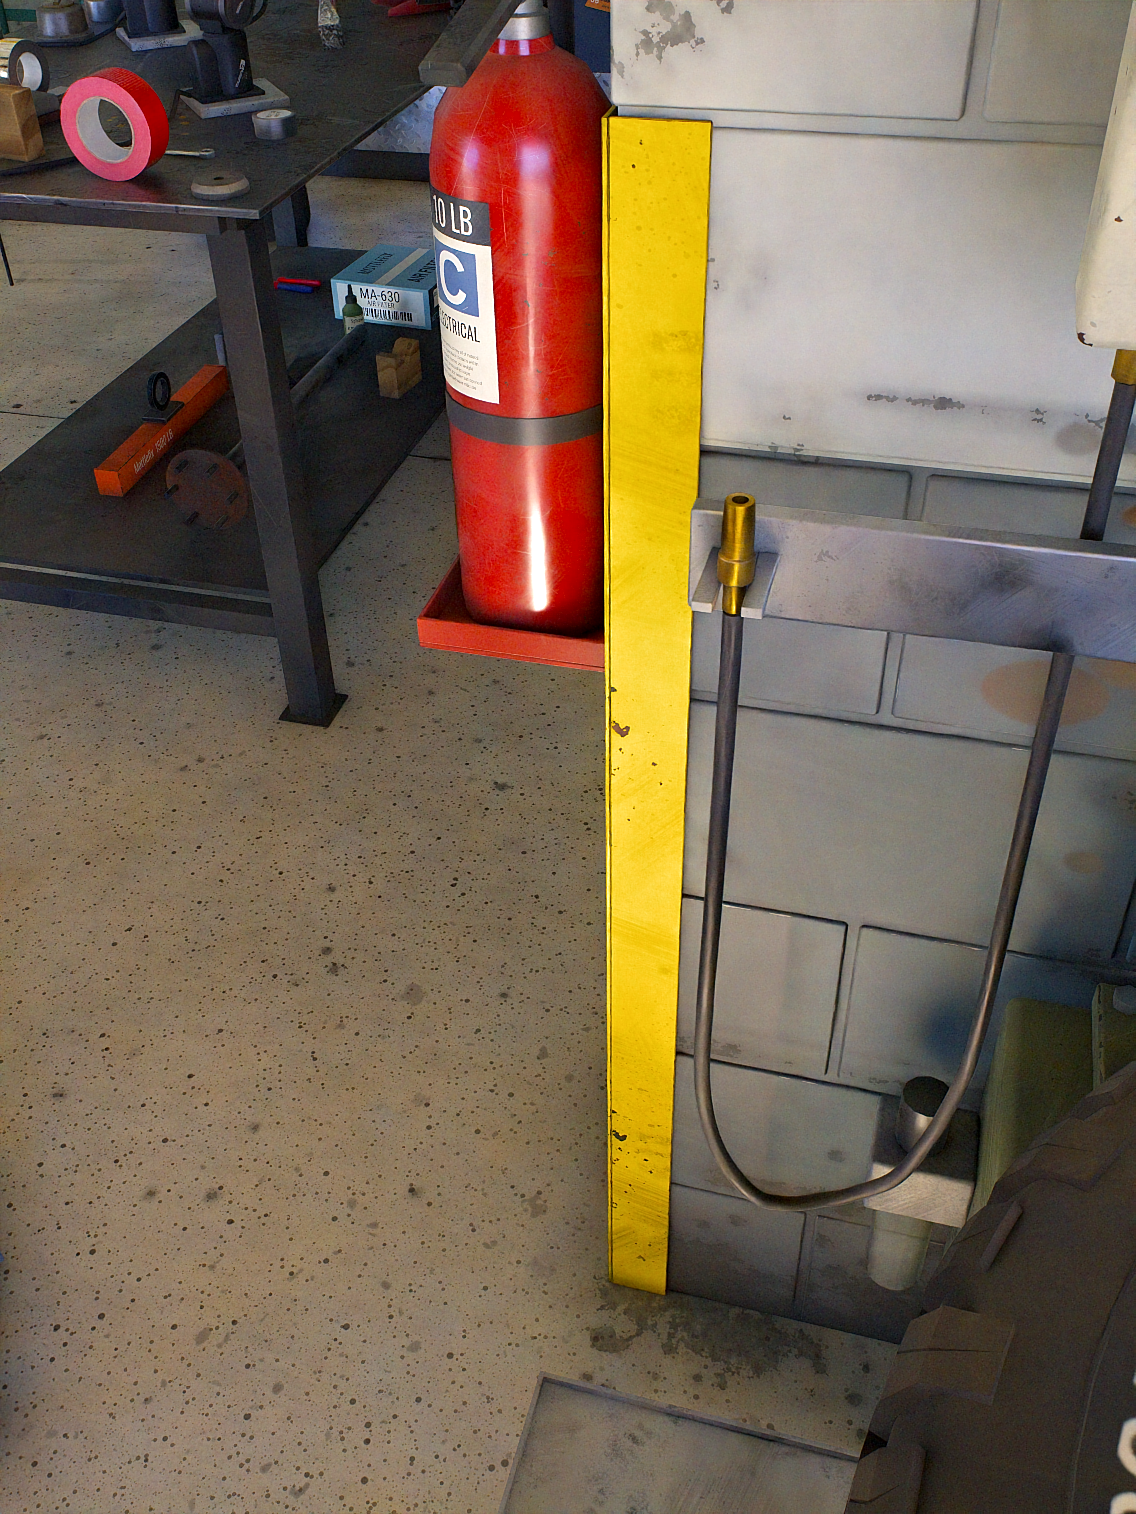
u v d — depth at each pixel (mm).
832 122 786
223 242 1888
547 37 884
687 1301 1535
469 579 1103
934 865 1081
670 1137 1368
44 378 3508
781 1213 1403
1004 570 708
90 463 2685
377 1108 1747
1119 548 694
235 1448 1424
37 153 1968
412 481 3032
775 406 892
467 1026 1846
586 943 1956
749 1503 800
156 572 2365
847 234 816
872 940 1146
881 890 1111
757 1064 1282
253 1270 1578
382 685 2448
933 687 986
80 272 4091
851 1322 1483
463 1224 1617
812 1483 808
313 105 2157
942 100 761
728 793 801
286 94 2213
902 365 854
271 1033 1845
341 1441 1426
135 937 1988
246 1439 1430
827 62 765
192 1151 1704
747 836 1114
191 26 2553
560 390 977
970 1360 514
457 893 2040
